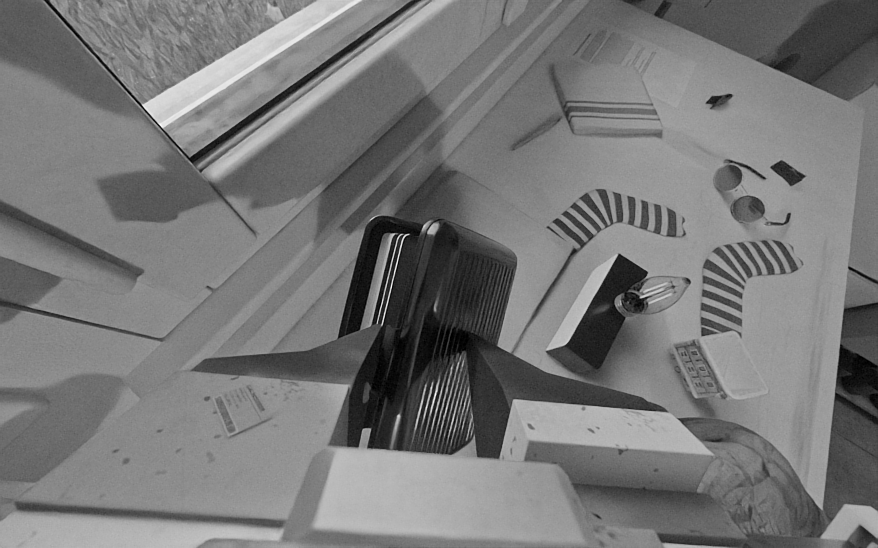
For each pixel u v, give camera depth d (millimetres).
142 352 225
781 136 567
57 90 106
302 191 244
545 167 493
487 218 431
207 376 65
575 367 349
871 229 857
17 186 111
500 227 427
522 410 66
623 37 651
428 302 106
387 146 328
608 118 527
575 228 445
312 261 335
